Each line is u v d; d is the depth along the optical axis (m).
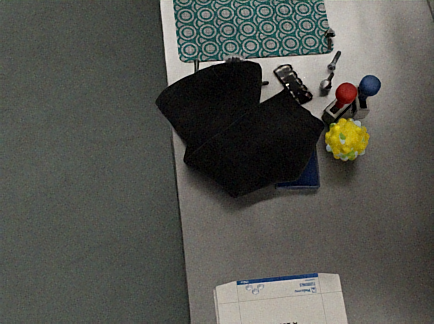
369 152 0.880
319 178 0.844
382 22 0.981
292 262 0.802
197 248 0.800
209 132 0.848
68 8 1.962
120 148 1.768
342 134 0.819
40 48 1.891
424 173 0.872
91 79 1.858
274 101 0.879
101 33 1.931
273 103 0.876
